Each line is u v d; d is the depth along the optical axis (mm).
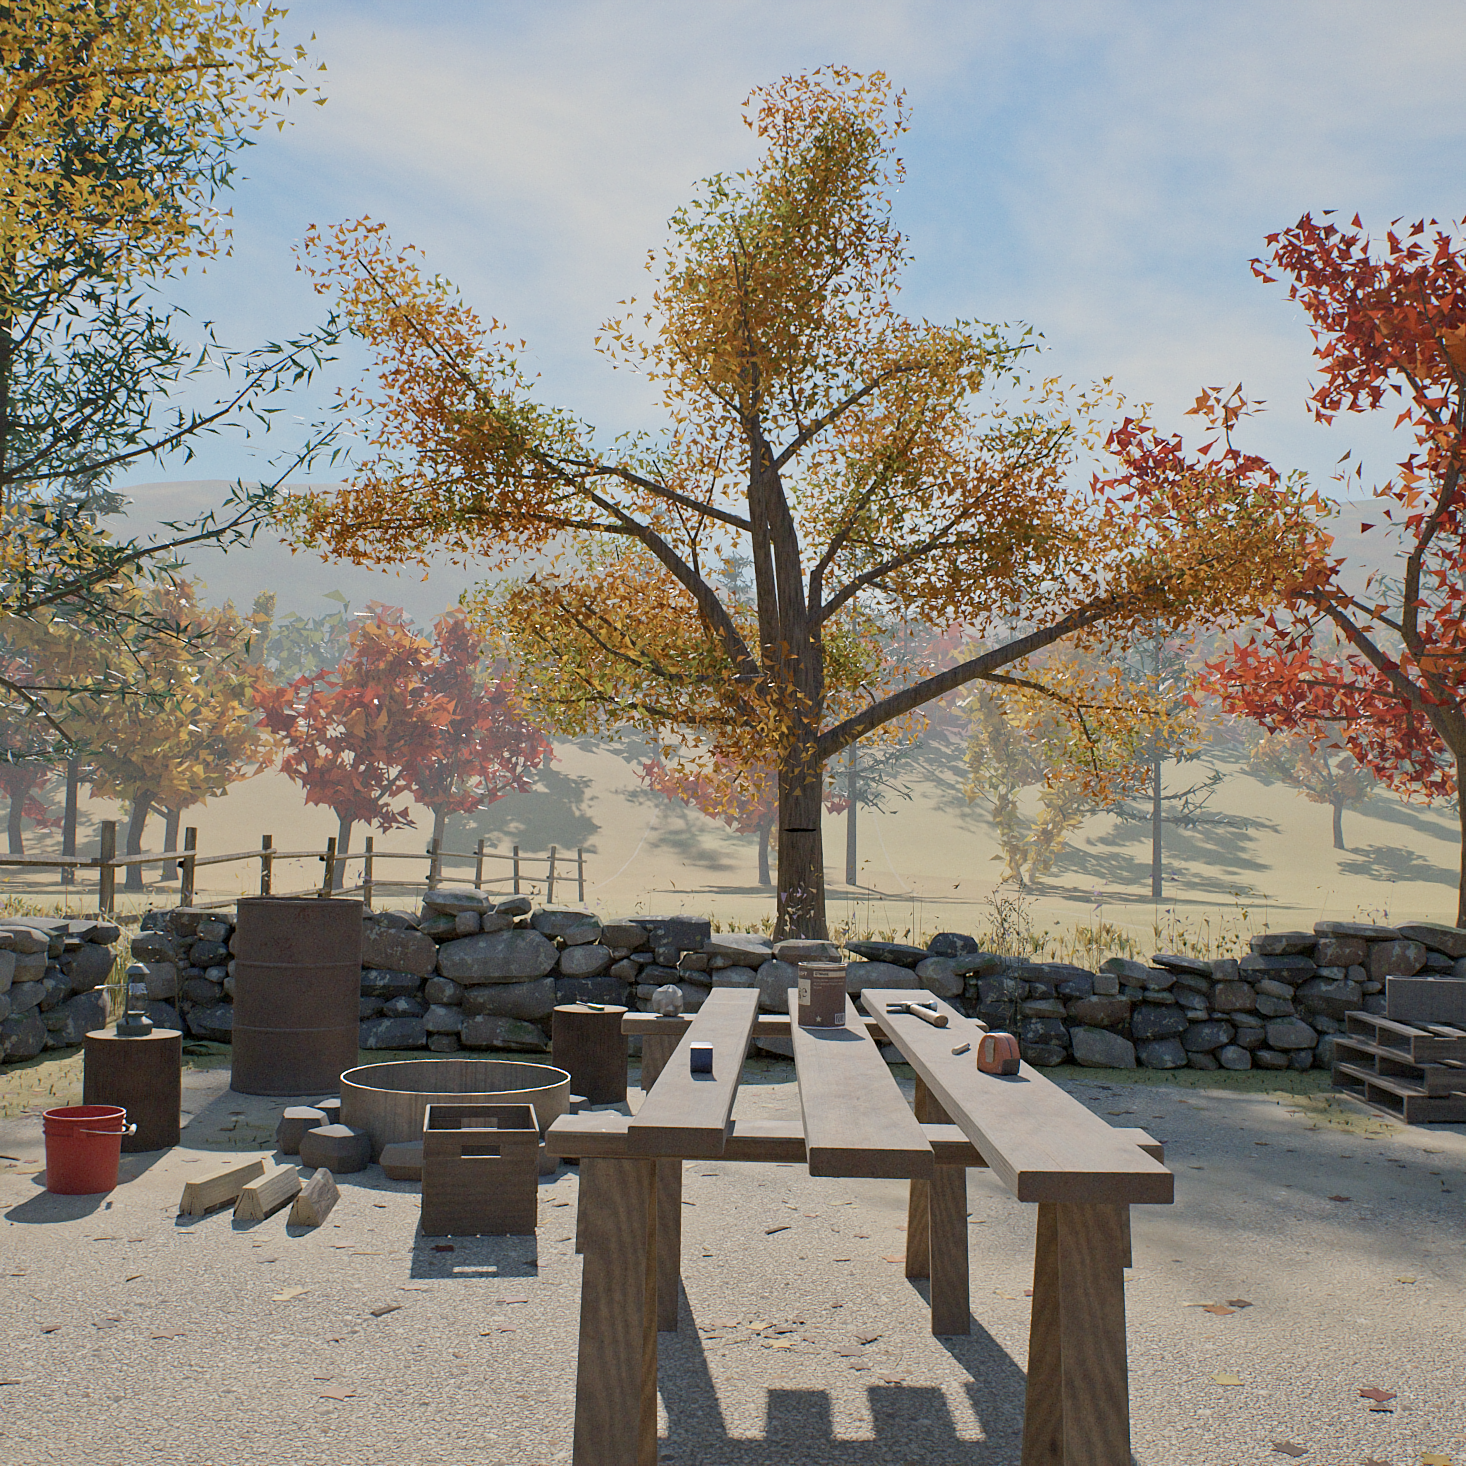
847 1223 4484
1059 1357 2330
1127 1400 2044
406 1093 5125
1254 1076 7675
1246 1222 4549
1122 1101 6834
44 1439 2670
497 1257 4020
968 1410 2961
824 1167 1901
